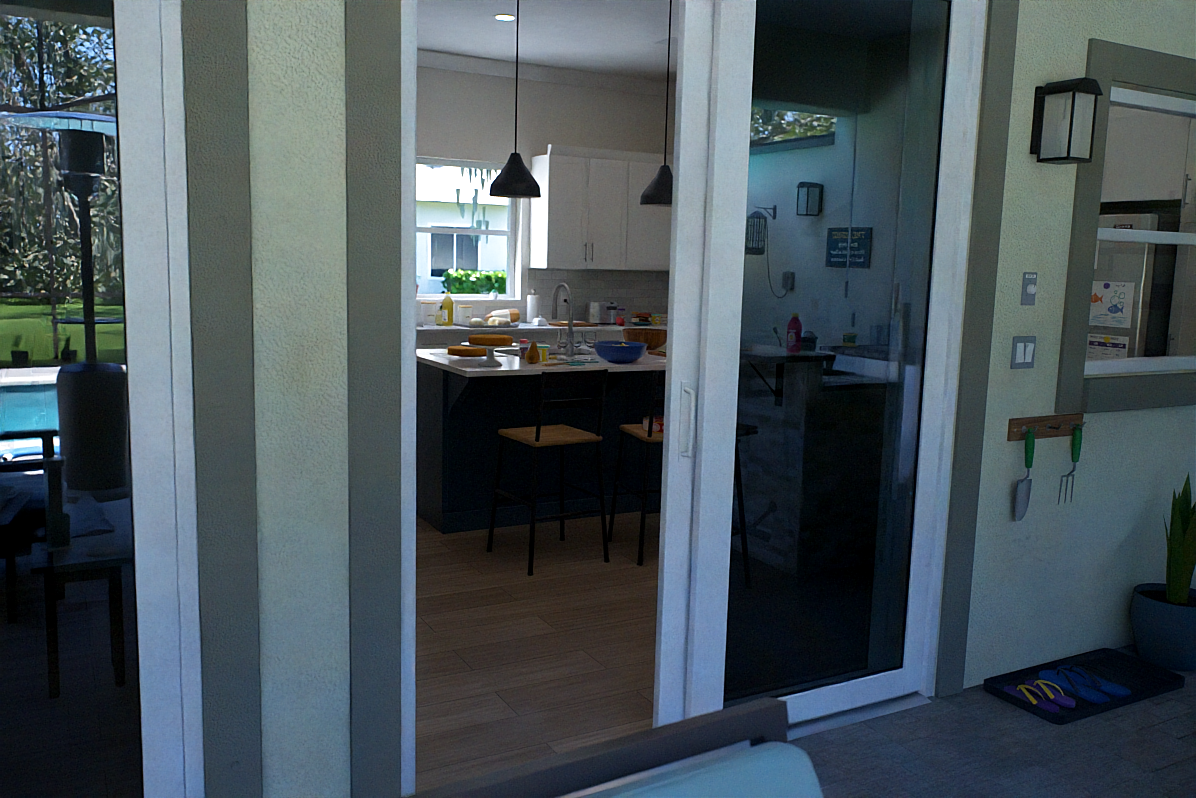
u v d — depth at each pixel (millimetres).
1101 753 3093
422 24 6862
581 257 8343
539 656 3719
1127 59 3484
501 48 7583
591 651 3780
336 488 2340
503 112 8191
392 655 2444
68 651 3644
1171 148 4752
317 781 2415
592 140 8618
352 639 2389
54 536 4483
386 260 2306
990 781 2905
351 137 2230
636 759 1361
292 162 2195
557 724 3182
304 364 2265
